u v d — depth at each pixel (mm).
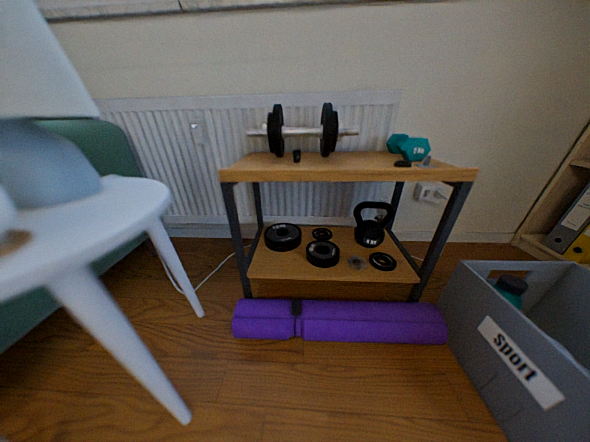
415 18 626
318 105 677
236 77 734
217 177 834
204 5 620
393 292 743
